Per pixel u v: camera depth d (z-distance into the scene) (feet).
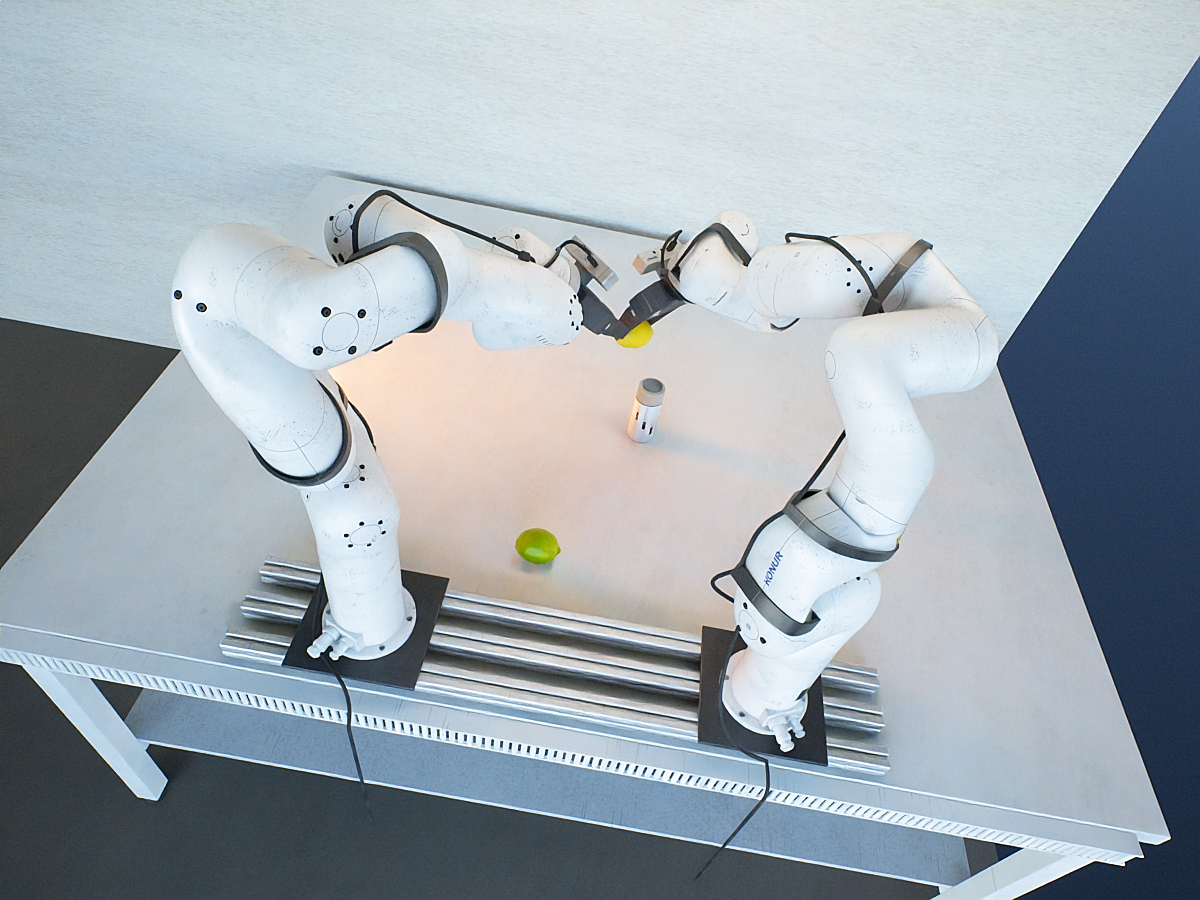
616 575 4.000
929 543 4.470
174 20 5.690
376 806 5.352
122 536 3.738
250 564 3.734
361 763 4.794
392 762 4.825
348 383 4.682
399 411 4.582
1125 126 5.494
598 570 4.005
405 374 4.809
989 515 4.700
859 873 5.510
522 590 3.855
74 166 6.672
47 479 6.797
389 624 3.336
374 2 5.449
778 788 3.364
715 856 3.840
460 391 4.776
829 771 3.440
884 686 3.778
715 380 5.208
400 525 4.019
